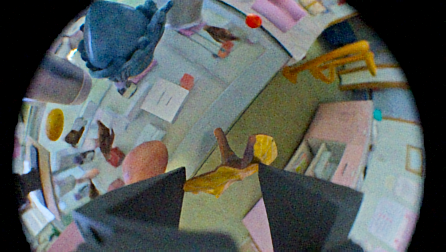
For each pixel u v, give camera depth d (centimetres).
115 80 8.1
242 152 120.1
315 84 121.5
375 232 30.4
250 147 7.7
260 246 90.8
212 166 116.5
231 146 115.9
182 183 9.2
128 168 11.5
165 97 13.0
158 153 13.2
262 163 9.4
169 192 7.0
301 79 114.5
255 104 110.5
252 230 110.9
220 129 11.6
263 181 8.7
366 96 120.5
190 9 7.8
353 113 68.4
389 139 38.6
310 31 15.6
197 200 121.9
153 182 5.5
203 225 132.1
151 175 12.7
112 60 5.9
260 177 9.5
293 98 118.6
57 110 7.2
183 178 9.5
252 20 11.2
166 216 6.3
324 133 98.5
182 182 9.2
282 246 5.3
